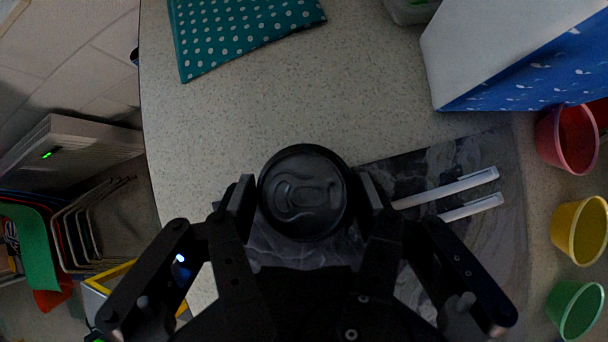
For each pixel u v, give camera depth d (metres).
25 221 0.623
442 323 0.064
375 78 0.225
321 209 0.125
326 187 0.125
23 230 0.634
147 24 0.257
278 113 0.235
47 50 0.312
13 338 1.545
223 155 0.240
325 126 0.230
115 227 1.221
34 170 0.656
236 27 0.237
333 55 0.230
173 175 0.247
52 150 0.565
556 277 0.194
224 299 0.059
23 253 0.629
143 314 0.061
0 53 0.235
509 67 0.099
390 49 0.223
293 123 0.233
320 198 0.124
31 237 0.625
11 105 0.377
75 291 1.290
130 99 0.694
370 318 0.051
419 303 0.214
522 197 0.202
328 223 0.125
